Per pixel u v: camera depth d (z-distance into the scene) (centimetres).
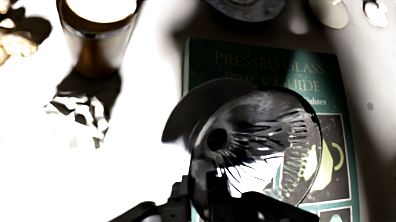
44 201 28.8
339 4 45.8
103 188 30.3
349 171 29.3
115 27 29.8
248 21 42.4
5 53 36.3
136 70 39.1
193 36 42.7
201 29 43.5
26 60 38.5
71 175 30.8
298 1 48.3
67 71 38.2
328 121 33.3
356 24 46.4
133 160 32.4
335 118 33.5
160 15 44.4
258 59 38.1
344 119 33.4
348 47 43.5
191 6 45.8
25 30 41.1
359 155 32.9
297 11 47.0
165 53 40.8
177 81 38.6
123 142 33.5
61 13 30.1
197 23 44.1
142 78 38.5
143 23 43.4
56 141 29.2
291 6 47.5
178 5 45.7
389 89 39.1
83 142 29.2
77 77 37.8
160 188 30.7
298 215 13.3
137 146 33.4
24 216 27.5
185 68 38.4
